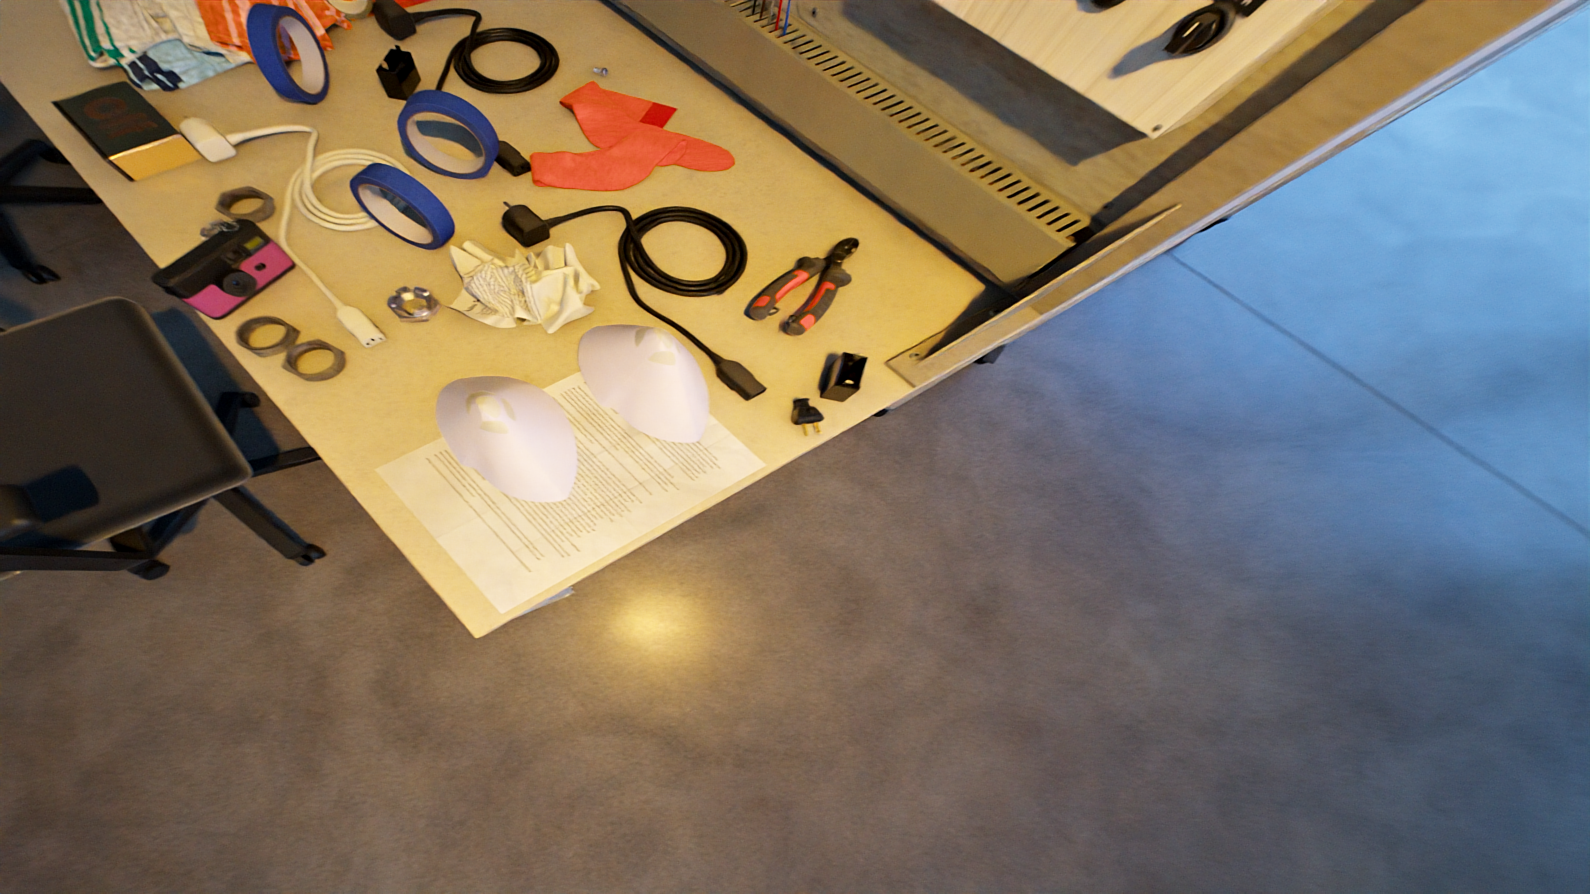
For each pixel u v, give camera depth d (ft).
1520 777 3.707
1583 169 5.769
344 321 1.656
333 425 1.605
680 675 3.678
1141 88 1.204
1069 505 4.221
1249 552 4.160
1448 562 4.208
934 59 1.597
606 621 3.773
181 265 1.523
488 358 1.703
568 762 3.473
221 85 2.035
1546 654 4.001
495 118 2.043
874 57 1.720
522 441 1.330
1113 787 3.571
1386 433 4.570
